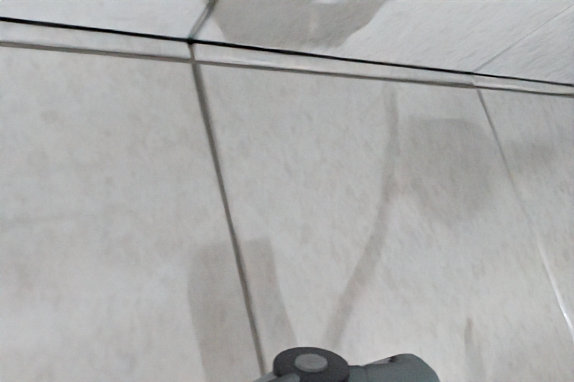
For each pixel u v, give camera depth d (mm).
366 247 227
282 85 237
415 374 86
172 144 193
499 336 252
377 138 259
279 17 217
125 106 189
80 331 153
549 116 369
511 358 251
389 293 224
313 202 220
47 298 151
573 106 397
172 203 184
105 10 185
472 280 257
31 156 164
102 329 156
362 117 259
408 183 258
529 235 299
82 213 166
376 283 222
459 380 227
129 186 178
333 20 230
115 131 183
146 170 184
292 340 190
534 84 375
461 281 252
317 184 225
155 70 202
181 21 202
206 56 219
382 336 213
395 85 283
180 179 190
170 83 203
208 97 211
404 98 283
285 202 212
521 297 273
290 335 190
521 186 314
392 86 282
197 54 217
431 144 281
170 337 166
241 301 185
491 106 330
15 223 154
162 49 207
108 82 189
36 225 157
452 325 238
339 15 227
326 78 255
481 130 313
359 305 213
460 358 232
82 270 160
